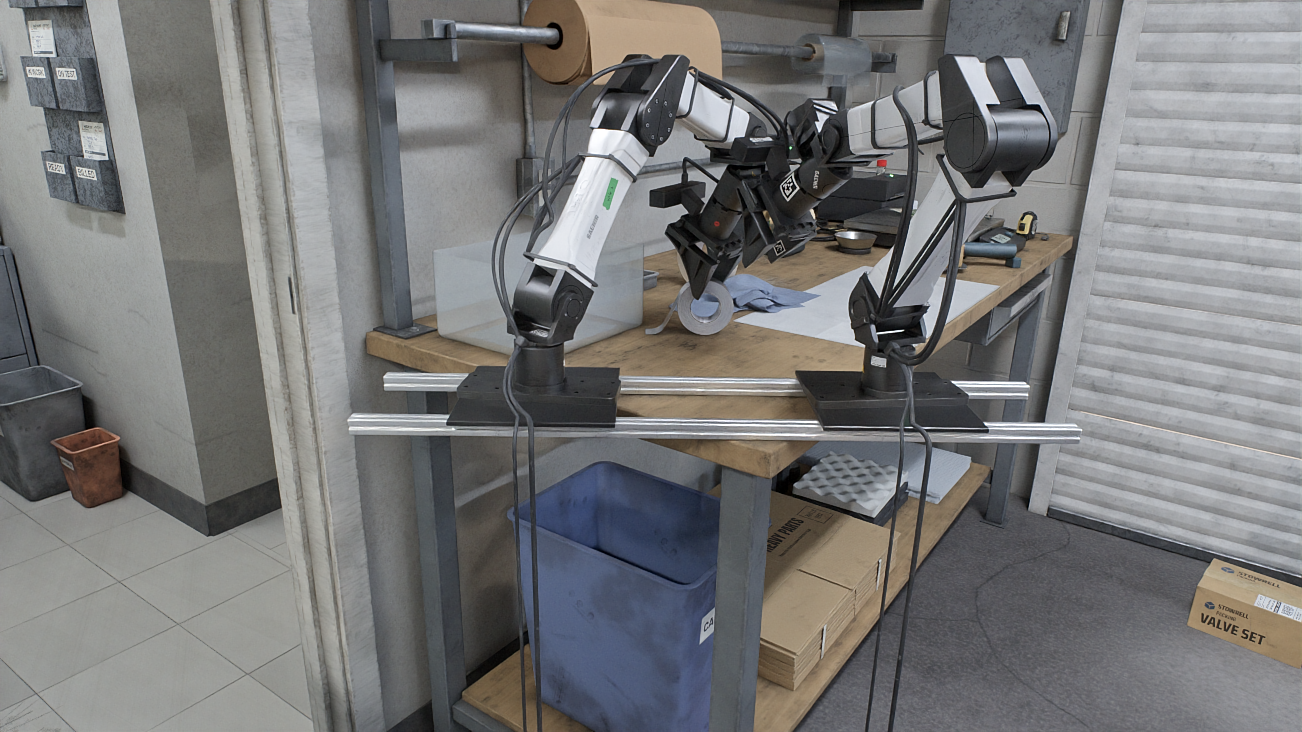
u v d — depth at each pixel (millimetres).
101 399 2692
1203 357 2353
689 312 1399
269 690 1879
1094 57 2372
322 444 1364
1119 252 2415
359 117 1310
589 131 1757
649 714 1429
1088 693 1927
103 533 2482
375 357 1430
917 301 1024
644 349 1335
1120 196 2379
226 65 1209
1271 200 2181
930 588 2307
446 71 1427
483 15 1467
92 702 1833
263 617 2125
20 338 2849
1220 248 2271
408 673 1653
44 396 2580
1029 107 867
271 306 1309
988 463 2853
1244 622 2081
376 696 1576
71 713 1801
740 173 1284
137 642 2023
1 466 2703
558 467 1909
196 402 2364
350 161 1314
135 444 2629
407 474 1544
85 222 2421
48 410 2607
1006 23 2384
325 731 1587
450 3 1405
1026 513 2715
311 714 1644
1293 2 2074
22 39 2348
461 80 1457
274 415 1413
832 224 2470
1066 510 2658
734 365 1272
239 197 1301
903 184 2481
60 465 2678
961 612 2207
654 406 1111
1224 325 2304
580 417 1003
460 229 1525
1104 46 2352
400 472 1529
